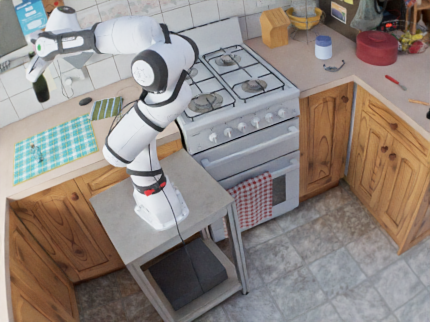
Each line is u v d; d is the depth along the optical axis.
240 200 1.809
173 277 1.747
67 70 1.826
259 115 1.619
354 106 1.886
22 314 1.134
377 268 1.846
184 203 1.373
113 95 1.876
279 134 1.730
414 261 1.817
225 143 1.651
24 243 1.478
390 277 1.785
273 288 1.883
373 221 2.082
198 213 1.339
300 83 1.700
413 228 1.710
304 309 1.759
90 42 0.955
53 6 1.578
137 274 1.288
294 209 2.256
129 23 0.922
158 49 0.899
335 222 2.130
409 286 1.712
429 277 1.715
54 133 1.703
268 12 1.896
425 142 1.397
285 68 1.820
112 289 2.008
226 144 1.647
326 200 2.265
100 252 1.878
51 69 1.787
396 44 1.682
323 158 2.038
